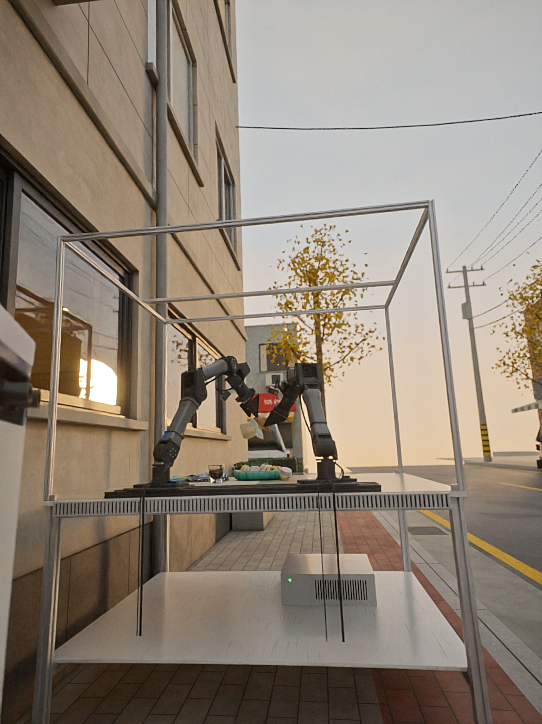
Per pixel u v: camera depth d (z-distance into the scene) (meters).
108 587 2.244
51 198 2.035
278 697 1.641
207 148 5.155
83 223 2.300
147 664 1.937
